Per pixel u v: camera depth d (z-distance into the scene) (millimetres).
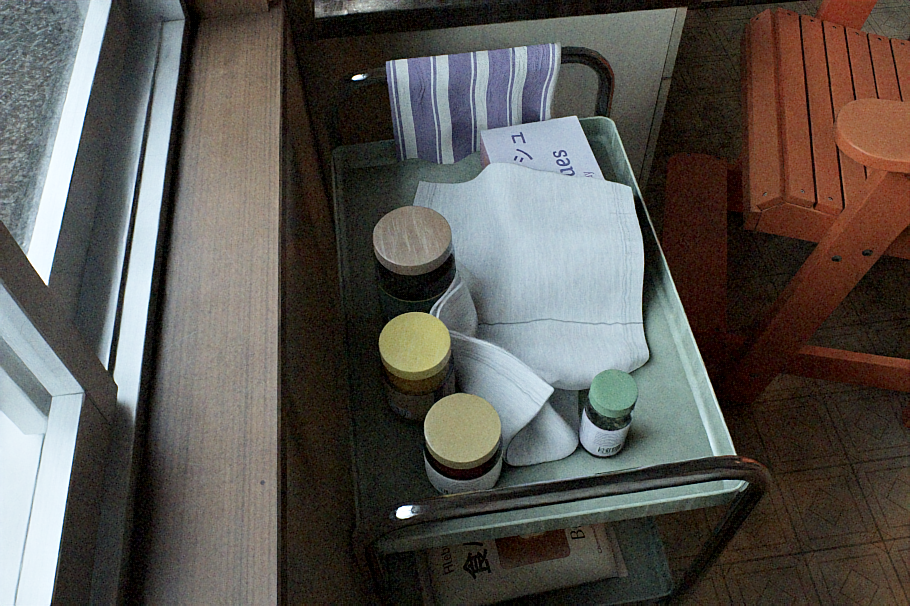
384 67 885
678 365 803
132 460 517
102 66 678
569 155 906
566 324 822
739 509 683
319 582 779
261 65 763
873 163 1002
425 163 973
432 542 689
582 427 729
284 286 630
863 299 1751
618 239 816
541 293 806
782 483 1511
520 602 975
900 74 1409
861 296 1756
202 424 544
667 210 1685
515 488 601
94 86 654
